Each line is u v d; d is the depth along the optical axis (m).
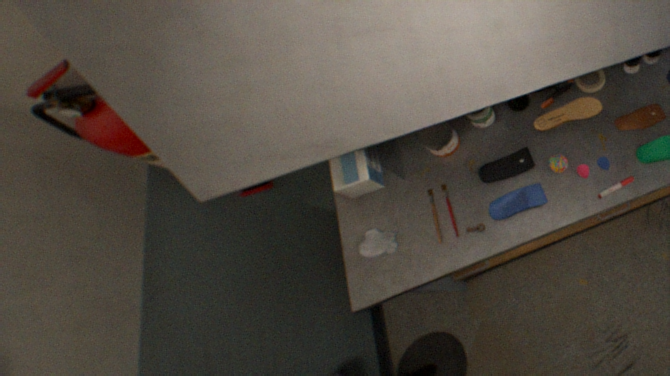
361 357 1.556
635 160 1.183
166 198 1.014
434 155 1.171
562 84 1.286
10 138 0.753
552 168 1.117
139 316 0.855
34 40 0.674
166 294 0.927
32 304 0.698
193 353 0.937
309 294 1.400
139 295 0.870
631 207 1.878
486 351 1.769
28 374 0.662
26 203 0.741
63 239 0.775
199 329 0.972
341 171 1.058
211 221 1.119
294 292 1.333
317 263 1.507
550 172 1.160
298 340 1.271
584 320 1.833
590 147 1.196
